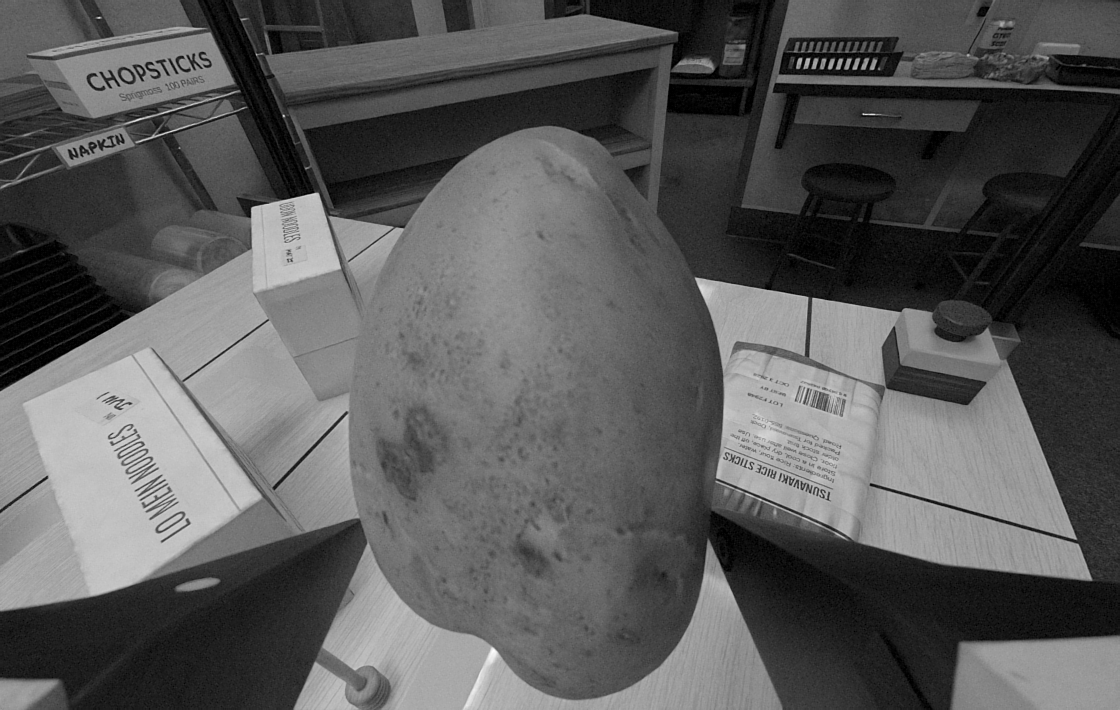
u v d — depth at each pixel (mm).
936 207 1922
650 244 82
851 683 54
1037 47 1432
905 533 358
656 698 290
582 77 1451
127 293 917
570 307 67
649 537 70
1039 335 1690
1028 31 1522
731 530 89
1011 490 379
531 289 68
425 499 71
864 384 408
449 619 79
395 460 73
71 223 1034
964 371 423
